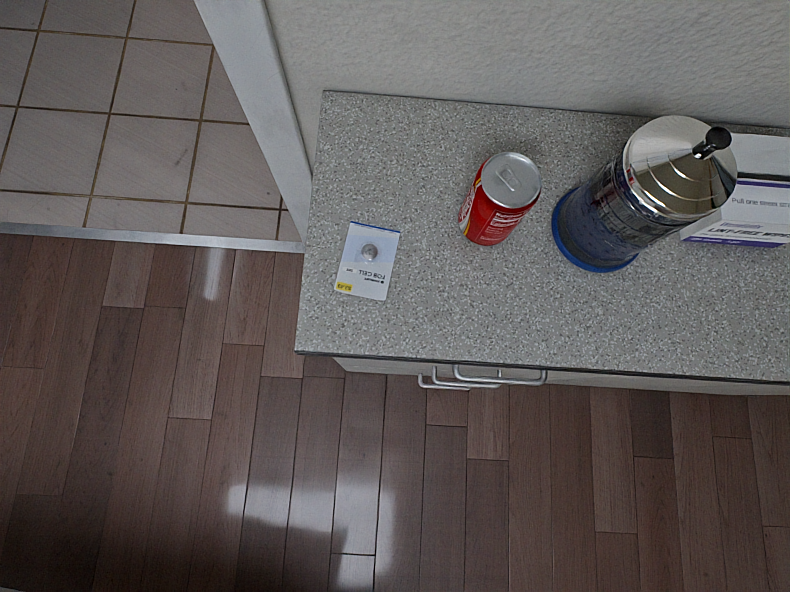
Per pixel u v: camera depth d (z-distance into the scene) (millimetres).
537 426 1404
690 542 1353
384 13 486
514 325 549
